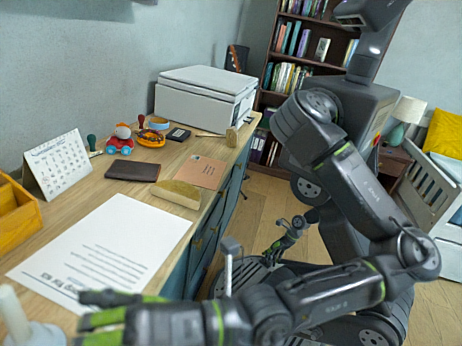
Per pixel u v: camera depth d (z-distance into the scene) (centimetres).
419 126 223.5
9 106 57.6
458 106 209.0
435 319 142.4
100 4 73.7
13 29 53.7
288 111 48.4
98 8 73.5
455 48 192.7
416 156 196.8
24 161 54.2
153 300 30.1
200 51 156.9
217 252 157.2
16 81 57.5
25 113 61.7
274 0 209.8
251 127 125.7
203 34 153.5
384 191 47.0
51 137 71.0
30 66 59.5
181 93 106.1
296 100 47.3
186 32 131.4
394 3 47.3
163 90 107.9
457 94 205.5
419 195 179.5
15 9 53.0
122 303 28.7
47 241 49.4
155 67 112.8
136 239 53.7
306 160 48.8
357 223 47.2
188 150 93.0
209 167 84.8
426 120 214.4
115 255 49.4
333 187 48.2
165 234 56.4
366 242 67.4
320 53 201.9
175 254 52.4
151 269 48.2
